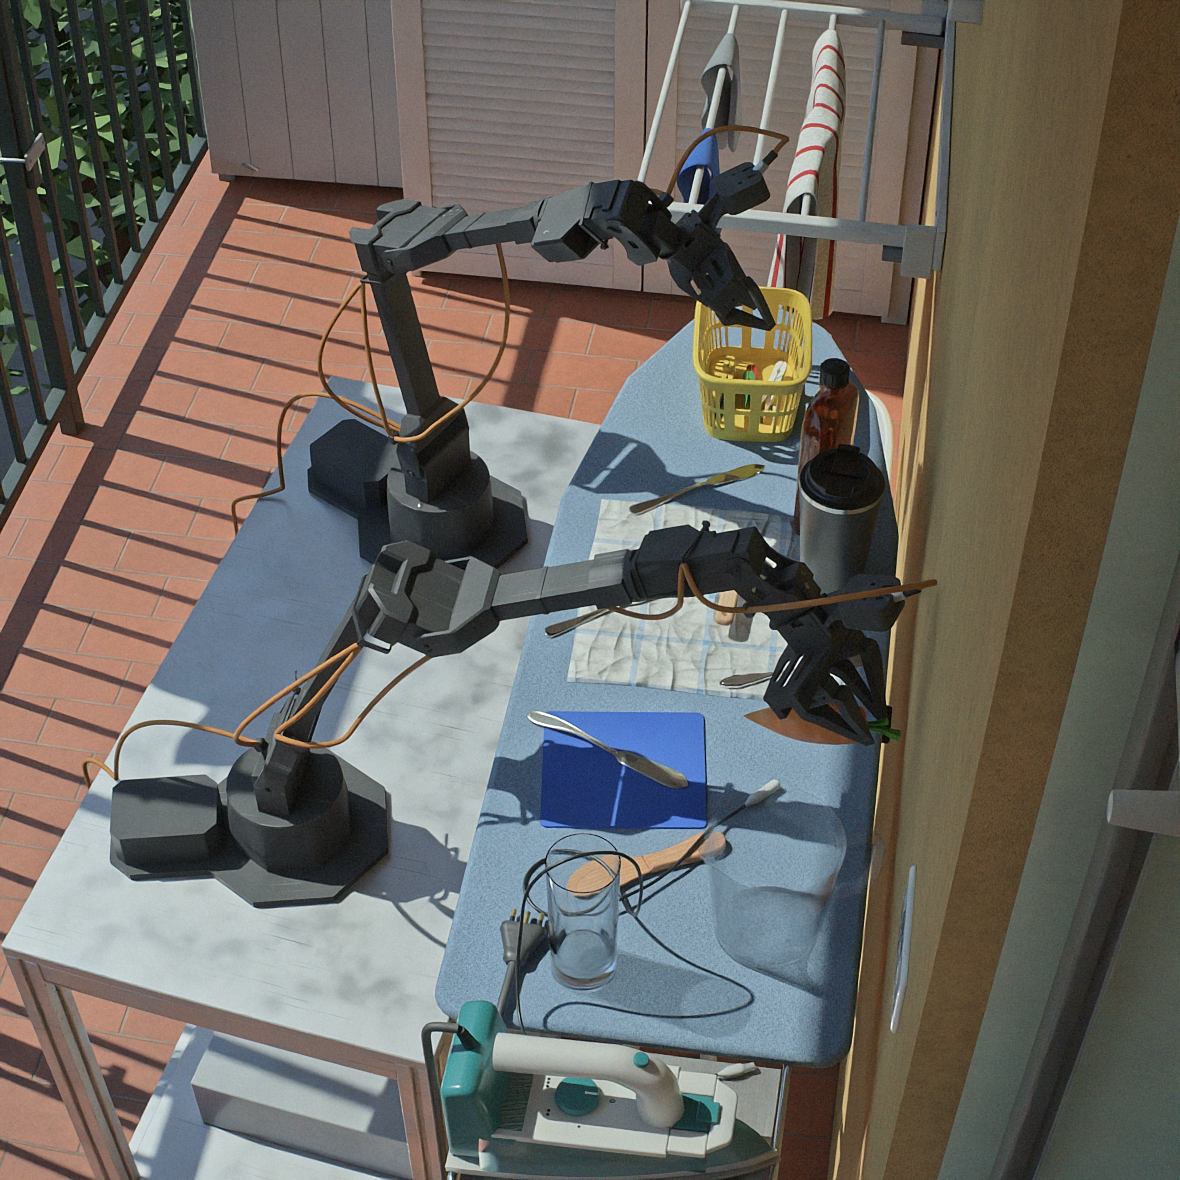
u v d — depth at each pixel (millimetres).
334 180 4217
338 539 2516
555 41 3607
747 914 1905
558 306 3991
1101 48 864
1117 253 881
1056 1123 1330
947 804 1344
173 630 3372
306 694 2001
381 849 2168
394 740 2288
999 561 1156
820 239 2762
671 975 1857
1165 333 907
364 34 3950
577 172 3804
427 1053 1674
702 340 2409
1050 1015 1261
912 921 1564
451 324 3950
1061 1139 1408
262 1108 2469
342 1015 2030
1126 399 938
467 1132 1672
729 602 2159
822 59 2808
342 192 4273
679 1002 1836
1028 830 1169
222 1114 2515
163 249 4133
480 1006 1685
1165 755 1097
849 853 1956
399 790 2237
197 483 3627
